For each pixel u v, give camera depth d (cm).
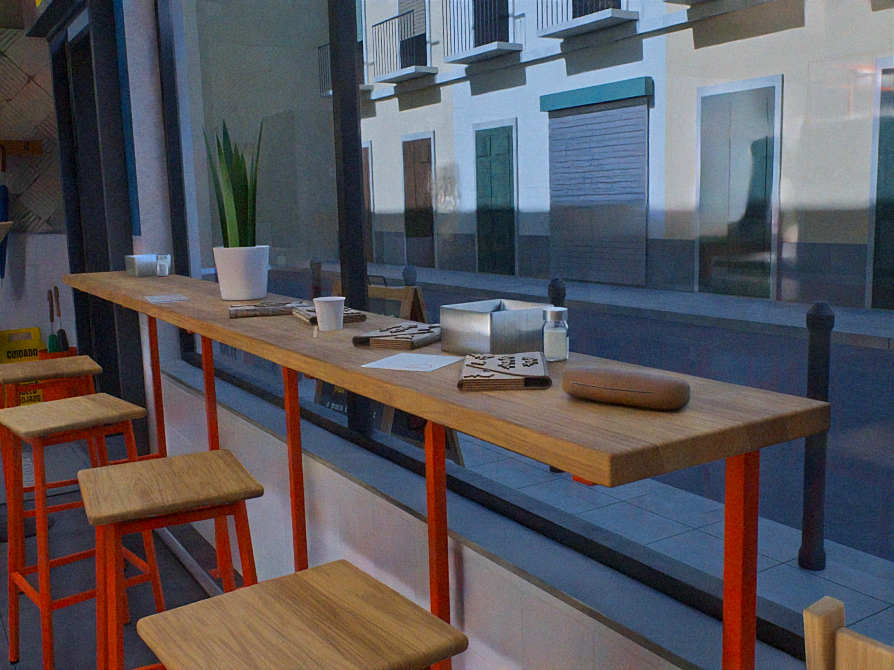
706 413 98.7
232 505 171.5
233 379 336.1
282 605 118.9
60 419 230.0
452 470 209.3
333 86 236.6
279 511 269.7
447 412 108.7
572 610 150.3
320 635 110.3
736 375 677.8
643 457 86.5
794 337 845.4
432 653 106.2
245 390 325.4
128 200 393.6
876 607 272.2
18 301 536.8
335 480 230.6
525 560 163.7
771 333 867.4
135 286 287.4
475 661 179.5
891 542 349.3
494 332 134.2
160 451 370.2
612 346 825.9
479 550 171.5
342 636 109.8
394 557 206.0
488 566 171.5
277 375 639.6
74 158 486.2
